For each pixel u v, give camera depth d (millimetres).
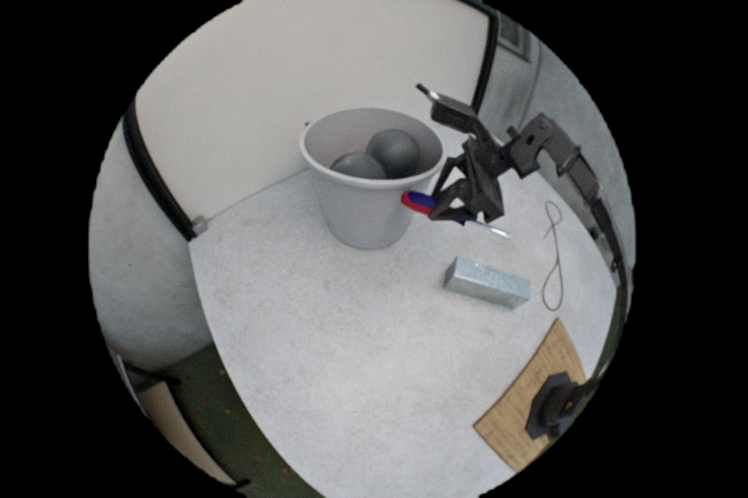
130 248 439
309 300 485
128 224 392
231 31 217
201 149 421
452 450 308
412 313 478
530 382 361
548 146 171
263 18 232
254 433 926
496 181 260
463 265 458
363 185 332
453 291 501
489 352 428
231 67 308
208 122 382
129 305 532
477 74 716
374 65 509
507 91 1054
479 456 285
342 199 393
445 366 417
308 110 533
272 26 269
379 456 312
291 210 610
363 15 339
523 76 980
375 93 600
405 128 484
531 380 363
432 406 372
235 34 233
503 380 389
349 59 457
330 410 367
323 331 452
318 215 603
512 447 265
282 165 629
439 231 590
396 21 386
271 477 731
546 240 596
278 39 313
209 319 442
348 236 509
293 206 617
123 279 458
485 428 317
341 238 538
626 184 547
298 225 585
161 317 737
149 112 229
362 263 536
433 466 288
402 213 434
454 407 367
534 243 586
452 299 495
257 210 608
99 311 310
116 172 256
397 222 459
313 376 402
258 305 472
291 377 398
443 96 211
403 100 679
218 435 850
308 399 376
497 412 334
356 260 539
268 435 321
